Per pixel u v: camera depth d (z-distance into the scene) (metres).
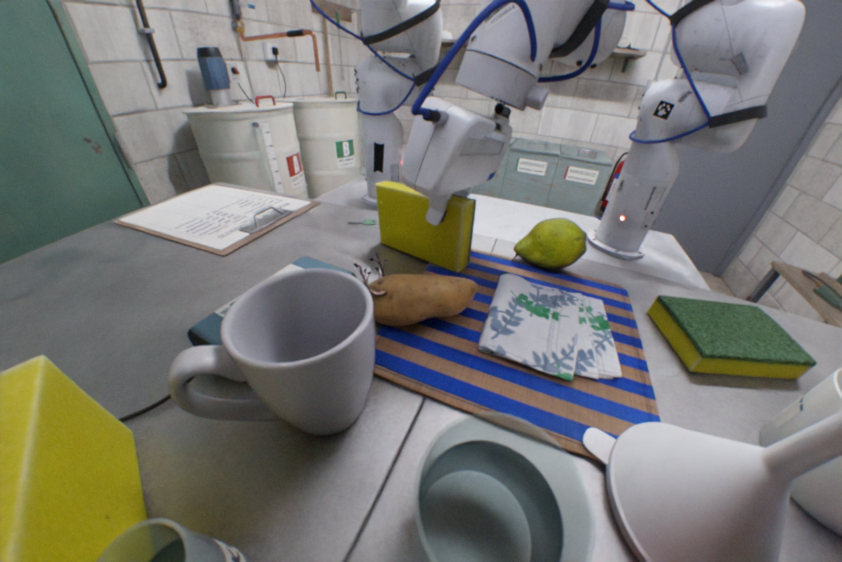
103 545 0.105
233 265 0.371
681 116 0.392
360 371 0.159
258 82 1.562
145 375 0.229
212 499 0.162
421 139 0.224
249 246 0.412
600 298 0.335
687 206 1.928
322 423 0.168
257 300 0.173
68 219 0.450
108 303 0.300
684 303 0.293
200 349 0.139
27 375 0.121
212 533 0.148
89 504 0.112
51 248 0.398
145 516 0.147
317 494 0.169
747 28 0.293
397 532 0.156
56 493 0.097
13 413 0.106
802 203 1.429
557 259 0.351
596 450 0.189
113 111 1.014
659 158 0.442
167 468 0.173
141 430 0.191
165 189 1.295
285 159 1.333
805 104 1.330
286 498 0.166
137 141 1.128
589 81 1.768
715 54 0.334
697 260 2.089
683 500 0.135
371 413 0.215
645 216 0.500
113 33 0.922
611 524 0.158
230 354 0.130
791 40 0.275
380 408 0.219
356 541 0.152
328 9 1.805
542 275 0.371
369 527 0.157
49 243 0.433
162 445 0.185
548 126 2.024
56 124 0.397
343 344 0.137
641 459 0.166
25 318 0.272
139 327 0.273
